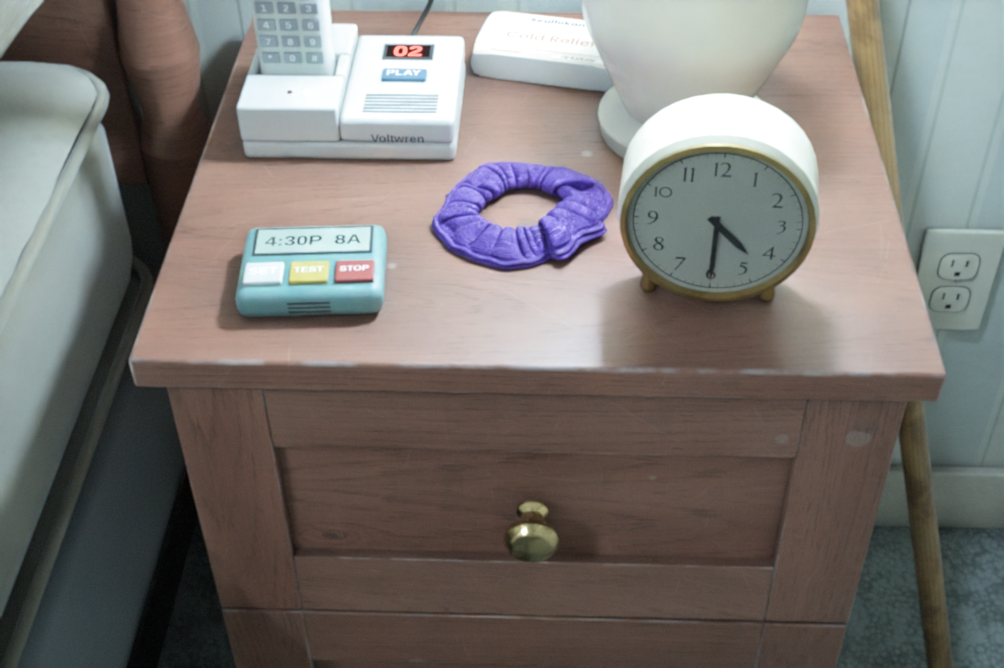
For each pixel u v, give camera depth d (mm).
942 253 1186
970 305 1225
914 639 1319
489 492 838
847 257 806
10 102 948
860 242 816
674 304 775
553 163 882
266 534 861
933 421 1333
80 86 979
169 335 760
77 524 951
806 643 917
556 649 933
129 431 1055
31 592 862
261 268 768
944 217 1167
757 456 795
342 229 799
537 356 744
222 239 825
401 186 864
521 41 957
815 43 993
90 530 969
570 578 879
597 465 817
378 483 836
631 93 852
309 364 743
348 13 1034
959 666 1295
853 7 960
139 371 751
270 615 919
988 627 1328
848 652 1308
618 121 888
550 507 845
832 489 812
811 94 941
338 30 934
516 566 873
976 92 1083
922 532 1161
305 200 854
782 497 830
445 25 1018
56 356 907
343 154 883
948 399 1312
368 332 760
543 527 806
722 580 875
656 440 789
